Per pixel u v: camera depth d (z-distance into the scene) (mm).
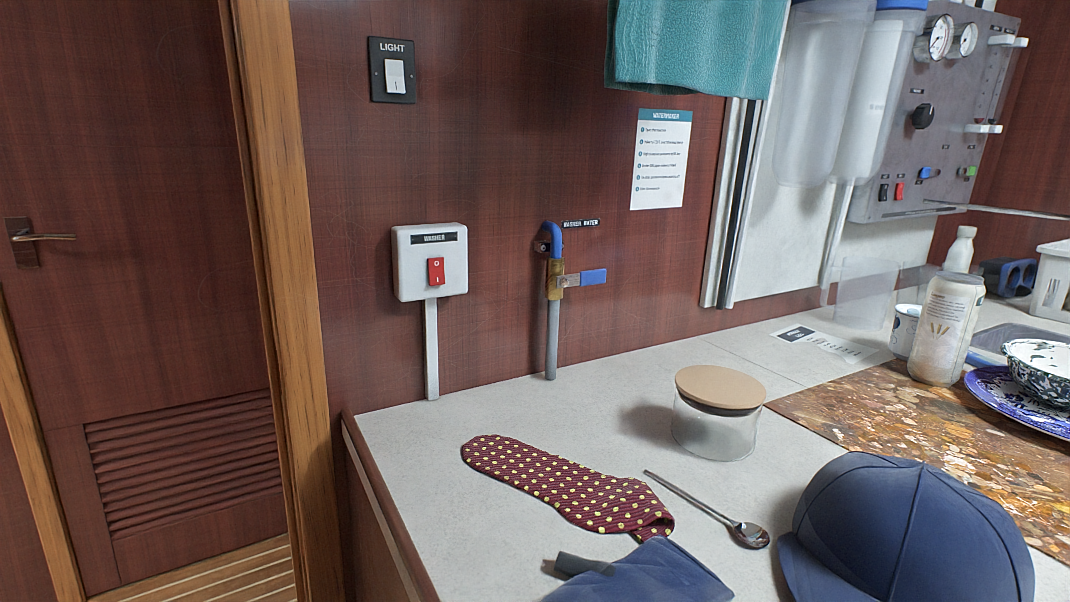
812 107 954
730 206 918
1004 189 1395
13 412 1254
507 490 556
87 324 1284
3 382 1230
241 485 1588
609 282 849
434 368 714
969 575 396
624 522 504
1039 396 739
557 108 718
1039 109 1320
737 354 913
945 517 411
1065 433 662
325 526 704
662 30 539
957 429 696
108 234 1257
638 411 719
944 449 650
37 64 1123
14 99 1120
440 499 540
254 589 1496
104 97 1188
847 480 464
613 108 763
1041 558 493
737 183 883
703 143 868
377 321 673
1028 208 1359
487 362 774
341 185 607
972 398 779
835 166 944
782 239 1016
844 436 670
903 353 892
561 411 713
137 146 1239
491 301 749
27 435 1280
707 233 932
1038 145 1329
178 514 1517
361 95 592
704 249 939
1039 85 1315
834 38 932
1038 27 1305
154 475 1454
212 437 1509
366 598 676
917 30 941
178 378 1412
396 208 646
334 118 584
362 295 654
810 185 1013
